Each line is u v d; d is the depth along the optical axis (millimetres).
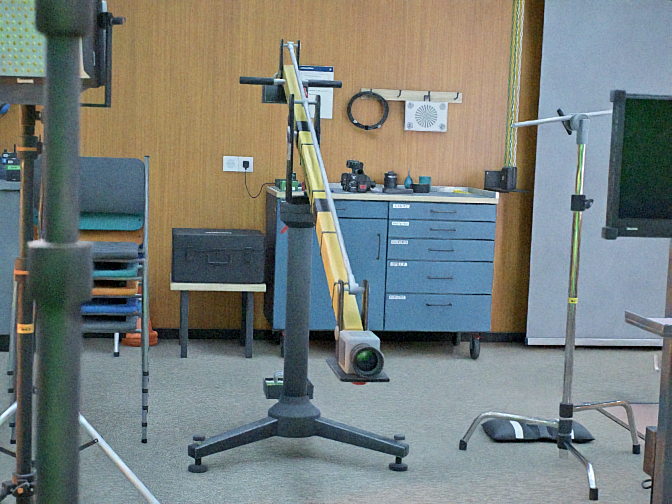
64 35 794
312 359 6212
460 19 6738
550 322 6715
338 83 4712
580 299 6727
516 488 4039
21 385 2630
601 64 6598
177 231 6189
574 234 4241
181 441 4483
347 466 4228
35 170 4652
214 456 4293
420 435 4708
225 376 5700
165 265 6633
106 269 4335
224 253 6099
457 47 6753
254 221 6682
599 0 6557
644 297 6785
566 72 6572
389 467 4206
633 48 6616
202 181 6614
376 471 4179
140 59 6491
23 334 2618
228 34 6549
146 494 3547
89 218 4706
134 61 6488
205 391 5356
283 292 6143
